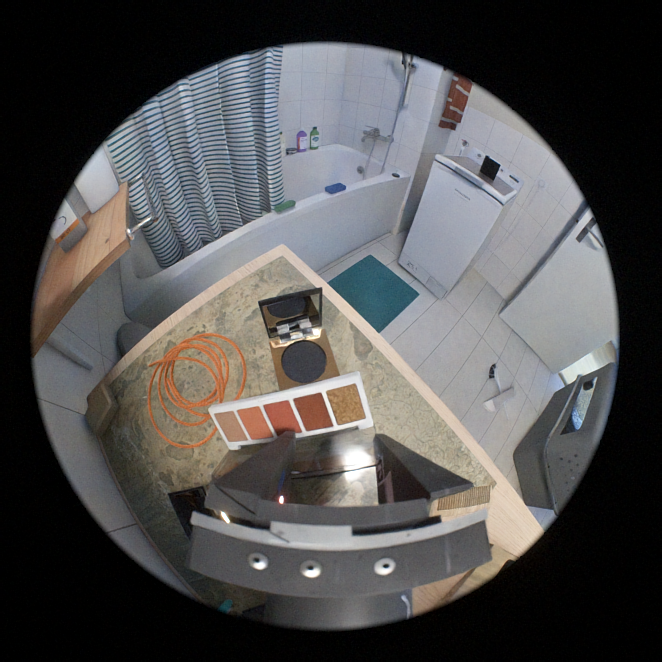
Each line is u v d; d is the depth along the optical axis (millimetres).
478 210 795
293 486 223
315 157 1329
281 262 359
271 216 858
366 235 1438
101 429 200
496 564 133
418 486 71
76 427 169
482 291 1493
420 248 1261
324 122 1149
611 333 569
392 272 1474
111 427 219
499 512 191
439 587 138
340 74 764
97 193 221
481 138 785
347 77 784
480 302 1442
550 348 1125
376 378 284
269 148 623
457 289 1473
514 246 1152
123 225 202
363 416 161
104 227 209
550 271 833
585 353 828
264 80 352
